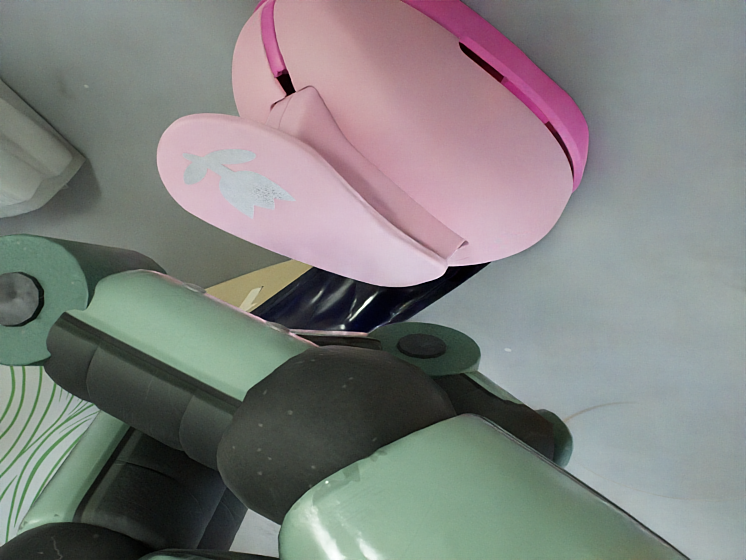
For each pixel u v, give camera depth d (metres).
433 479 0.083
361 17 0.189
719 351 0.265
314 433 0.087
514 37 0.205
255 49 0.198
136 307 0.097
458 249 0.203
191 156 0.180
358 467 0.084
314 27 0.189
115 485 0.099
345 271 0.198
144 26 0.232
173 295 0.098
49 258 0.099
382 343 0.125
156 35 0.233
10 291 0.100
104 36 0.238
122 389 0.095
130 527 0.096
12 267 0.100
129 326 0.096
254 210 0.186
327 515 0.083
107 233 0.302
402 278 0.199
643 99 0.209
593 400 0.299
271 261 0.290
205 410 0.092
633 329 0.268
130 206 0.288
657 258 0.244
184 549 0.093
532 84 0.206
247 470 0.089
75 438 0.369
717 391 0.279
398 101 0.185
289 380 0.090
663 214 0.232
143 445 0.104
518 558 0.078
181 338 0.094
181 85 0.244
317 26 0.188
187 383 0.093
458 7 0.201
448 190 0.192
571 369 0.290
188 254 0.299
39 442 0.356
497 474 0.084
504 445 0.088
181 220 0.287
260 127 0.171
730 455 0.302
